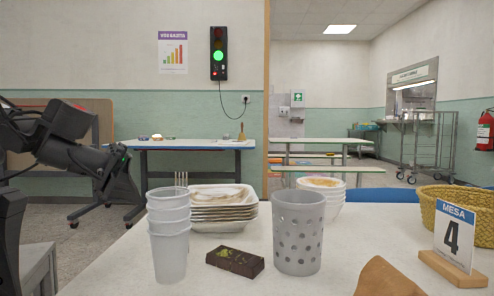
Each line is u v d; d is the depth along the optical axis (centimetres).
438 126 410.5
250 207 63.6
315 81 693.7
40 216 252.6
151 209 43.6
